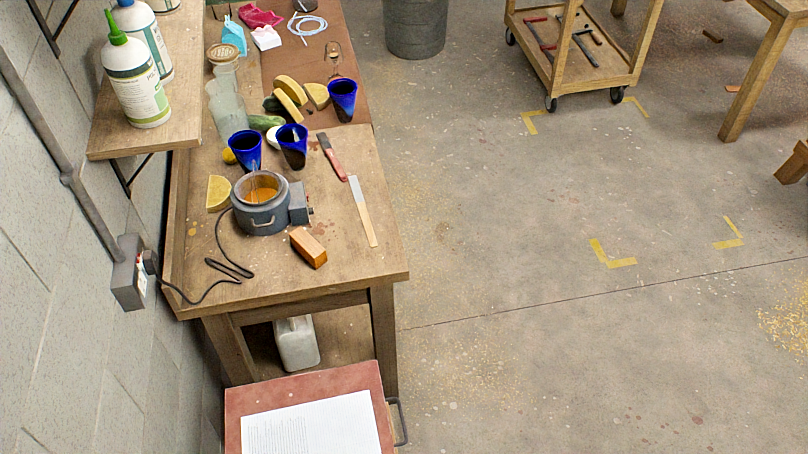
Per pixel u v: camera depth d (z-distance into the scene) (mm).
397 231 1725
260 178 1726
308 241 1640
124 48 1151
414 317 2540
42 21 1107
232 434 1475
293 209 1689
